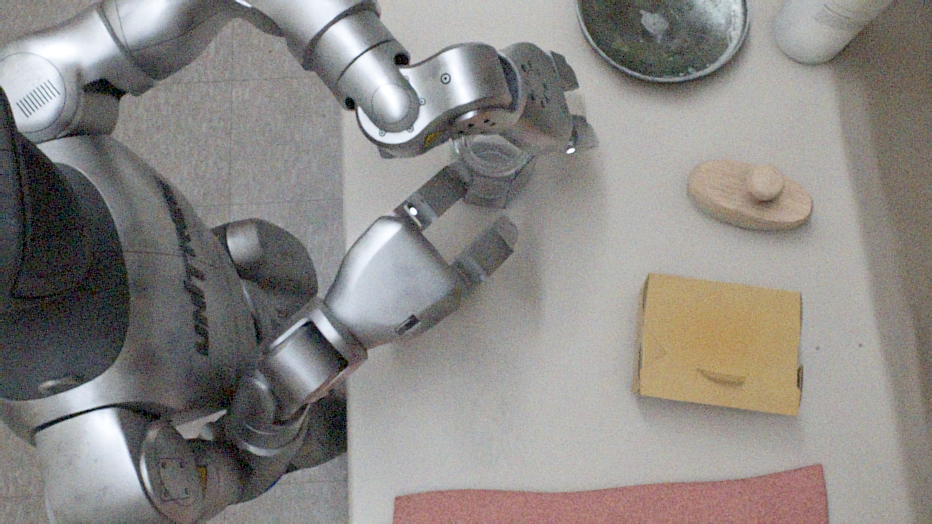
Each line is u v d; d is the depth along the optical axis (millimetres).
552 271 694
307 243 1637
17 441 1537
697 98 735
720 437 659
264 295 866
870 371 673
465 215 707
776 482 646
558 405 666
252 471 617
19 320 436
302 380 507
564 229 704
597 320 684
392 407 665
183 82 1726
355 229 703
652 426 662
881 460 655
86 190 484
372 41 488
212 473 539
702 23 747
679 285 626
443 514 639
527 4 759
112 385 459
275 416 561
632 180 715
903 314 685
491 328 682
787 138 725
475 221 705
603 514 639
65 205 419
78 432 451
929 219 707
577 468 653
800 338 680
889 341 679
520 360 675
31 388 450
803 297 689
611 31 744
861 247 700
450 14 756
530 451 656
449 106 475
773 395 602
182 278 521
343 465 1528
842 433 660
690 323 619
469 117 481
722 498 642
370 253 513
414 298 516
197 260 549
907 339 680
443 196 540
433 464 654
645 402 666
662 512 640
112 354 460
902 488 649
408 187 713
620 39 743
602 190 713
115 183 502
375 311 514
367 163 719
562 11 757
